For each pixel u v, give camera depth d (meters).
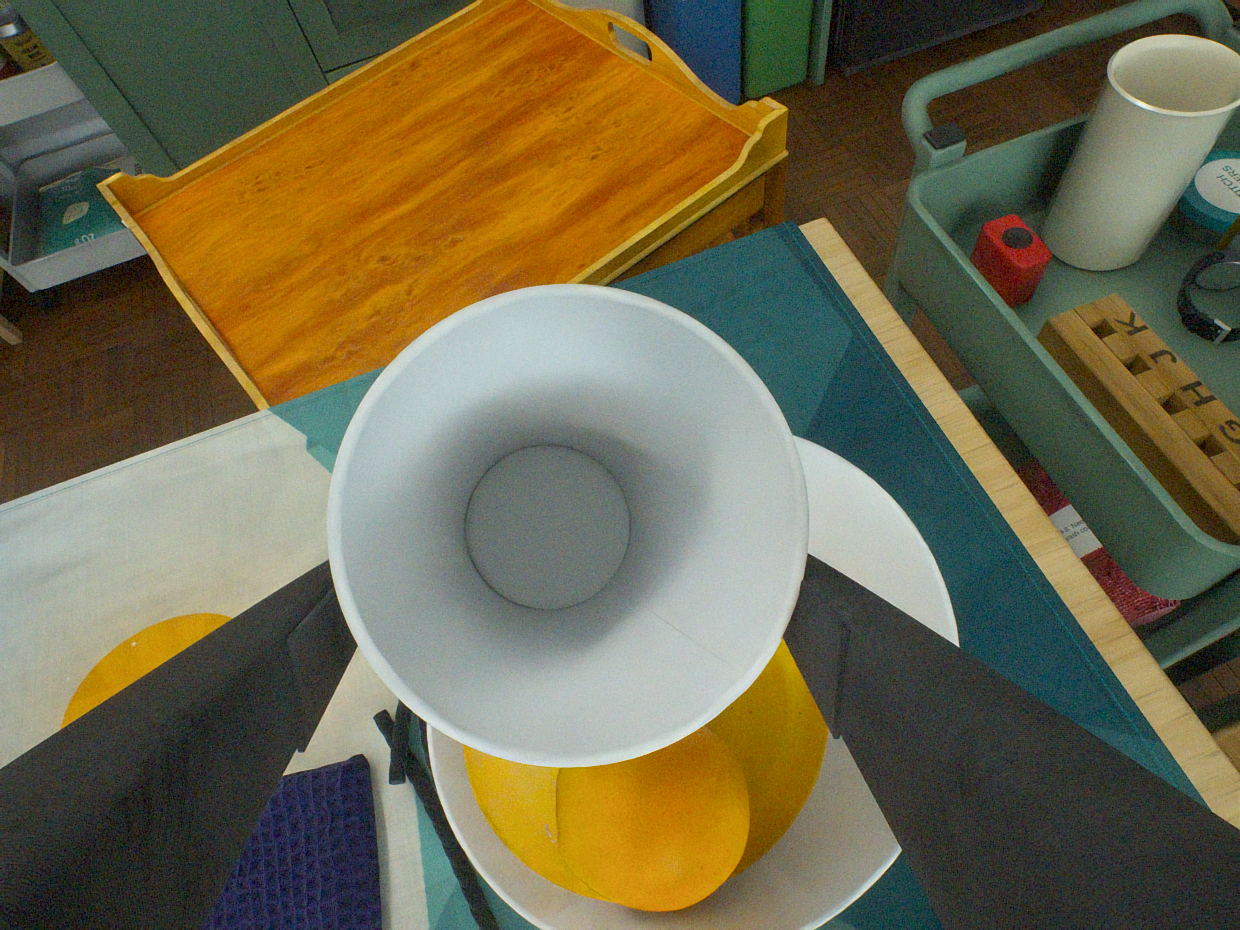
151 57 1.219
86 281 1.698
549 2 0.989
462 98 0.939
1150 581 0.398
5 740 0.397
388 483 0.149
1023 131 1.560
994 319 0.442
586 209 0.815
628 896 0.248
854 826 0.263
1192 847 0.063
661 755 0.253
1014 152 0.495
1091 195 0.473
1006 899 0.071
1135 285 0.504
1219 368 0.467
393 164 0.893
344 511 0.125
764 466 0.144
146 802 0.073
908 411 0.425
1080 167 0.472
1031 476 0.702
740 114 0.829
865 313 0.464
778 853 0.283
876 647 0.105
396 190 0.869
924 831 0.088
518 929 0.326
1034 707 0.086
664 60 0.875
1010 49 0.505
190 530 0.446
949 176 0.493
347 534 0.127
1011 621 0.362
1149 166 0.439
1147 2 0.511
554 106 0.908
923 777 0.088
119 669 0.409
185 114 1.304
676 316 0.134
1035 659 0.353
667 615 0.179
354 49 1.305
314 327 0.780
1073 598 0.365
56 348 1.605
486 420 0.190
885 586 0.287
